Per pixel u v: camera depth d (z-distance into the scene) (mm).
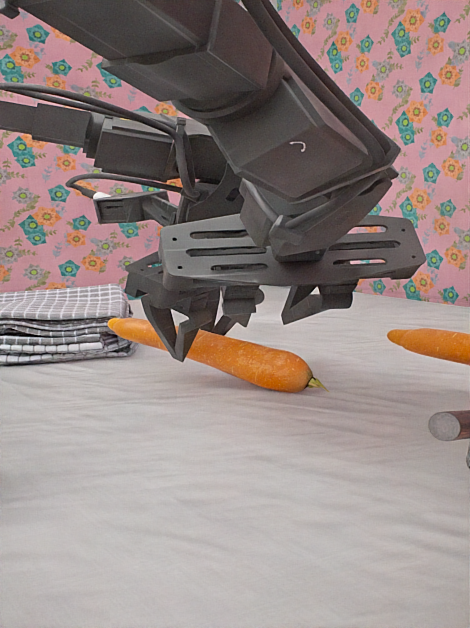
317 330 902
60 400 649
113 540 380
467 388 620
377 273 478
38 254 1166
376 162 323
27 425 582
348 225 412
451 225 1009
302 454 488
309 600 316
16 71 1115
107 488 448
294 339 856
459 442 495
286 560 350
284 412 581
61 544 378
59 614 315
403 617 300
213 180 613
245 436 529
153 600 322
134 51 274
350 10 1097
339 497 418
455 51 952
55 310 802
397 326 901
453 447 486
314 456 483
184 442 523
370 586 324
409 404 584
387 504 405
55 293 893
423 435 512
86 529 394
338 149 307
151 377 713
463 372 672
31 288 1169
